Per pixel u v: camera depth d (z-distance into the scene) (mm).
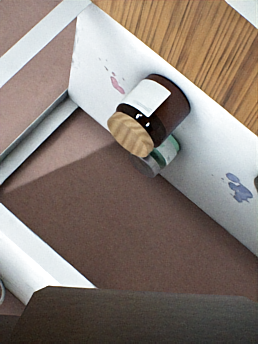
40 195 1638
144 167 1467
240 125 1266
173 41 372
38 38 1247
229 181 1448
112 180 1667
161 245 1633
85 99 1630
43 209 1629
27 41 1244
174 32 366
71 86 1630
